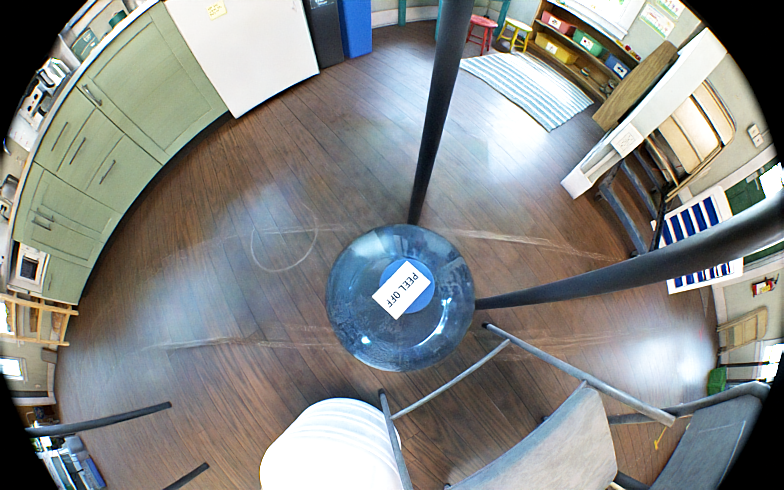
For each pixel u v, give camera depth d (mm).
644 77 334
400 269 249
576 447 212
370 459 325
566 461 205
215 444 547
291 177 827
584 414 229
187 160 895
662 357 582
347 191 805
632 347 624
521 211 786
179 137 740
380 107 925
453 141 869
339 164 838
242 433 575
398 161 838
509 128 904
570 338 660
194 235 773
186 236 773
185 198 826
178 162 893
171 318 680
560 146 891
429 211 783
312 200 798
